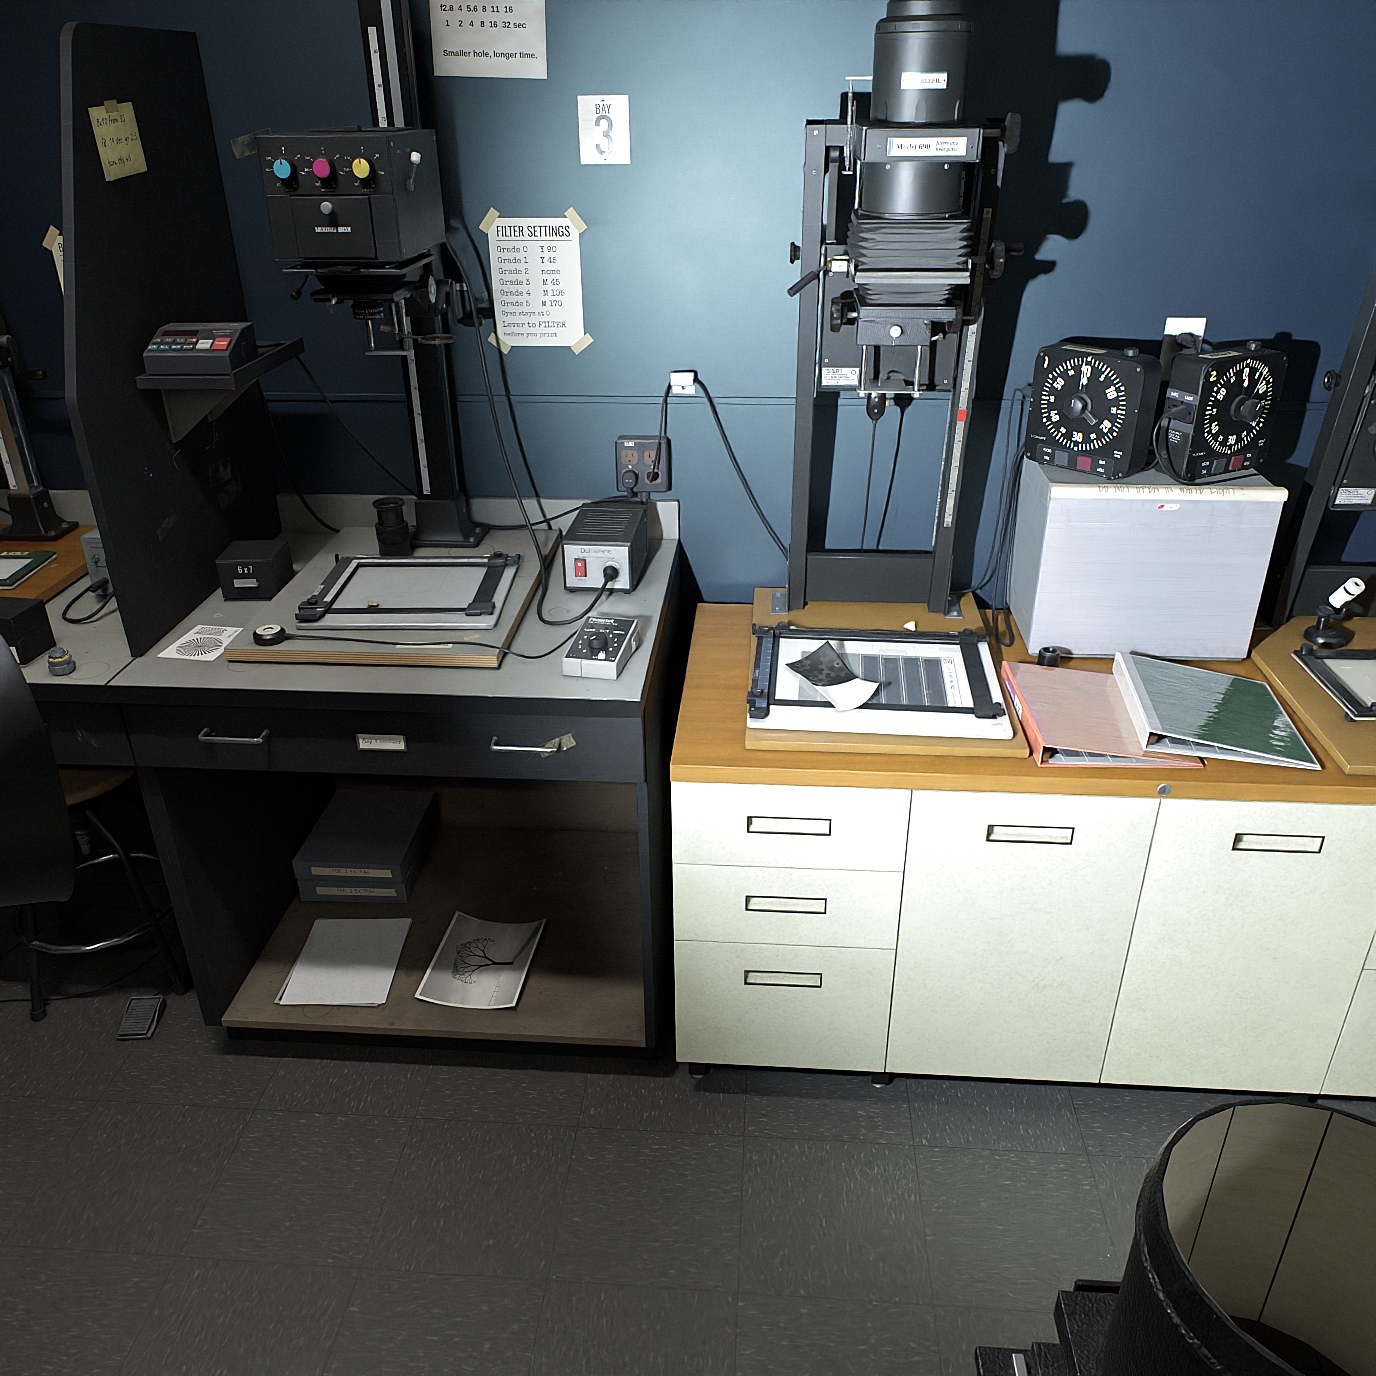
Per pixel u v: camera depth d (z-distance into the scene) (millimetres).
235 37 2010
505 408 2281
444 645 1854
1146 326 2119
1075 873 1844
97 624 2008
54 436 2380
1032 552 2131
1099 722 1861
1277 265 2054
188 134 1994
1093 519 1995
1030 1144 2053
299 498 2382
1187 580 2033
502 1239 1893
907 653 2082
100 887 2742
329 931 2402
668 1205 1948
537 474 2339
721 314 2166
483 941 2374
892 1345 1728
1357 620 2218
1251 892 1835
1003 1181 1984
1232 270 2063
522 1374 1694
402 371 2262
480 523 2378
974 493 2289
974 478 2275
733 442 2278
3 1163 2036
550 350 2221
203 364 1839
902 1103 2138
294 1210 1946
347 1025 2167
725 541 2376
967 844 1833
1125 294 2096
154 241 1895
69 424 2365
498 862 2619
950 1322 1759
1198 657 2101
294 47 2010
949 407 2052
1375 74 1908
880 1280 1822
